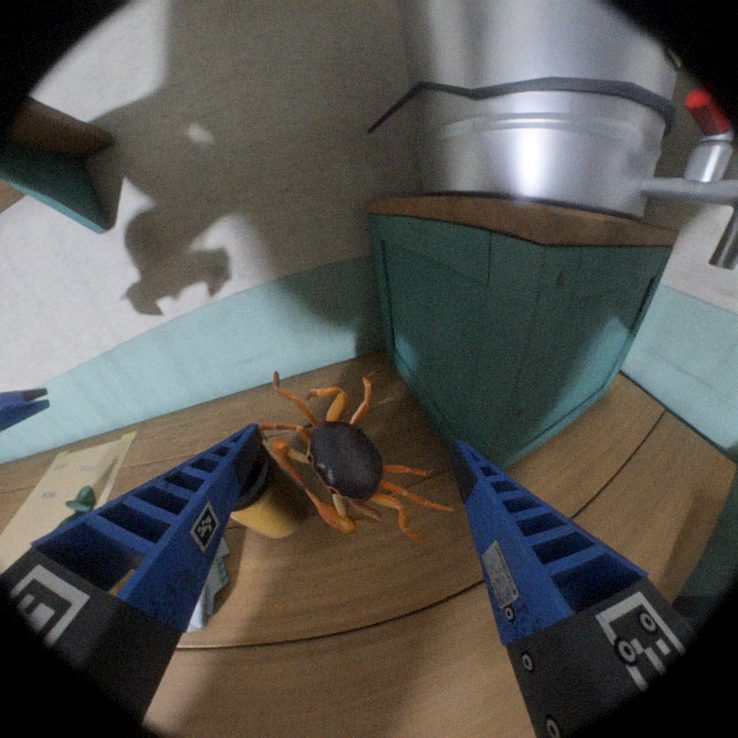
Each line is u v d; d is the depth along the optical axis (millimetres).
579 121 80
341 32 165
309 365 496
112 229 222
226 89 178
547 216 84
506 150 122
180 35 113
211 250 315
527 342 129
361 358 508
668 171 154
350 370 482
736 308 128
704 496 125
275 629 141
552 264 100
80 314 258
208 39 128
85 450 344
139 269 277
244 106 202
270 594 173
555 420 256
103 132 136
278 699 88
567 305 122
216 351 412
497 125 112
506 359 153
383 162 315
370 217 336
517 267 117
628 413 265
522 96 88
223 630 133
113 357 327
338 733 69
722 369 155
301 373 496
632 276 139
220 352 416
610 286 133
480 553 60
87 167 157
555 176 113
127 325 313
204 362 415
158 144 188
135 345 338
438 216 174
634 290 165
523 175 127
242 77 175
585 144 89
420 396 370
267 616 152
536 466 257
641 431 232
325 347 484
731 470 125
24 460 305
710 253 144
